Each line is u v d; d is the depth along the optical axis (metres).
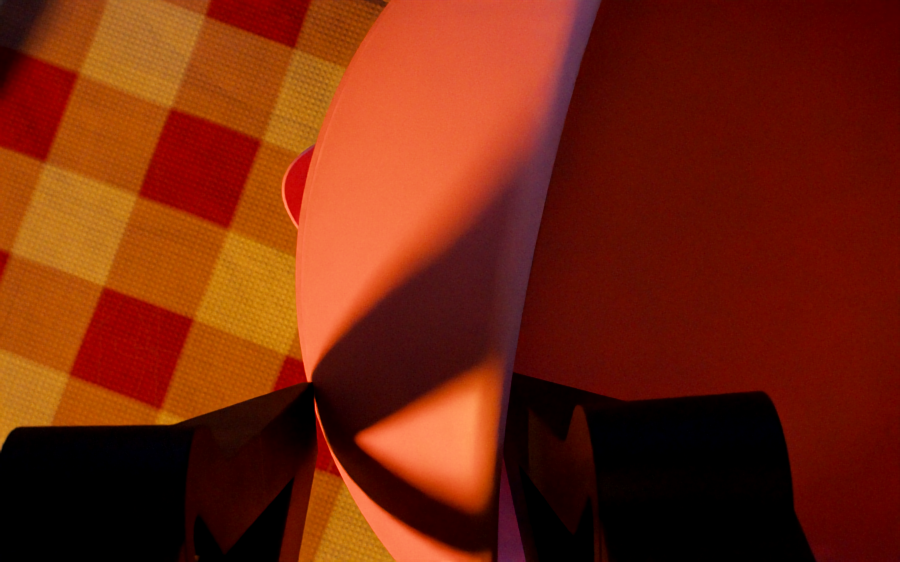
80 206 0.485
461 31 0.253
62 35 0.485
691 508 0.202
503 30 0.249
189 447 0.205
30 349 0.485
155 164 0.484
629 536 0.198
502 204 0.241
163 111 0.484
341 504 0.481
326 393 0.270
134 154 0.484
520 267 0.241
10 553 0.201
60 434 0.207
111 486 0.203
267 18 0.483
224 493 0.220
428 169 0.248
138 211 0.484
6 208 0.486
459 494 0.252
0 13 0.486
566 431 0.229
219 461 0.218
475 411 0.246
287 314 0.482
